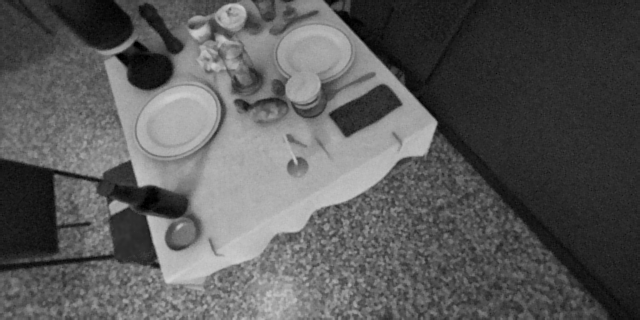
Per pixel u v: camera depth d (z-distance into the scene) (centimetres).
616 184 81.3
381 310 114.5
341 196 75.0
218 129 73.3
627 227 84.8
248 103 74.2
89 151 160.6
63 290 127.8
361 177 71.0
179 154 68.4
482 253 120.9
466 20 82.3
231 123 73.8
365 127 68.7
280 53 81.0
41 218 72.8
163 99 77.1
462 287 115.8
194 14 207.7
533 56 84.1
